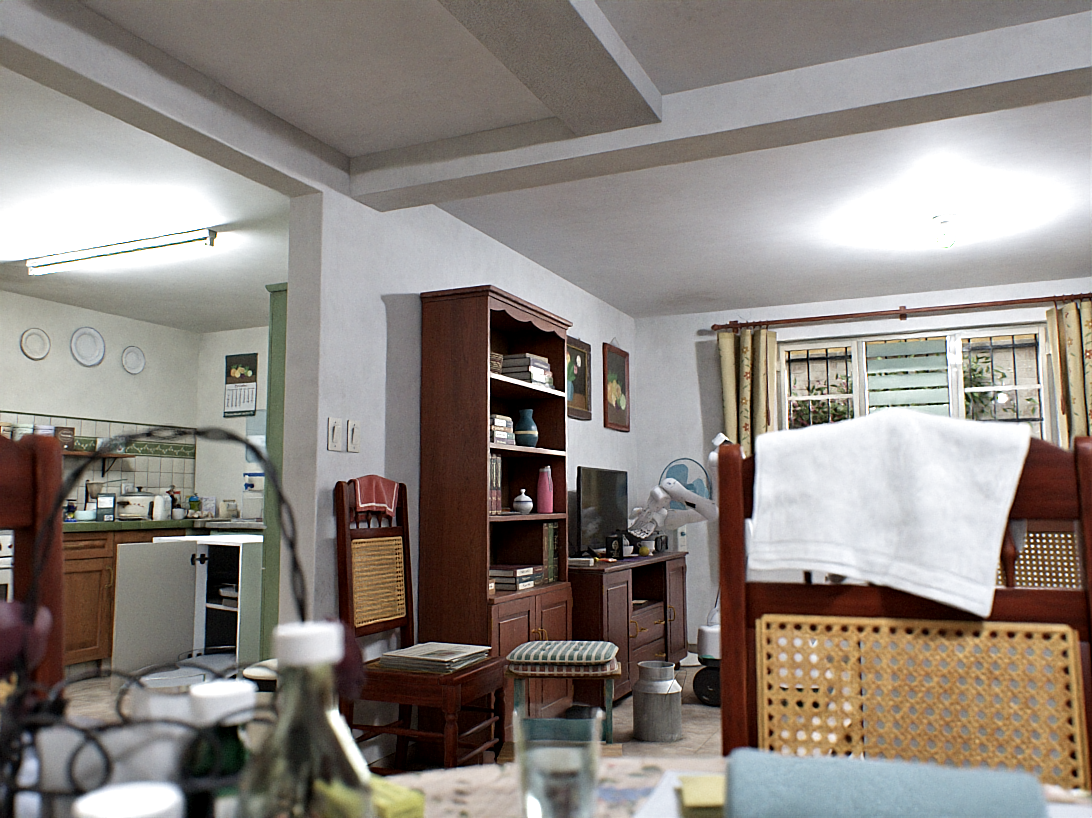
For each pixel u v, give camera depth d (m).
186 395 6.549
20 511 0.850
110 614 5.209
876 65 2.518
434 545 3.522
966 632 0.965
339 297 3.175
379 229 3.423
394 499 3.340
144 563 4.230
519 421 4.087
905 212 3.926
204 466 6.548
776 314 5.808
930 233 4.238
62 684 0.656
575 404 5.121
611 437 5.681
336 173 3.193
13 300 5.361
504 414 4.273
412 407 3.576
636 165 2.962
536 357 4.082
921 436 1.001
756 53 2.520
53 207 3.814
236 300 5.594
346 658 0.605
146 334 6.245
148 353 6.253
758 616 1.037
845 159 3.310
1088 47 2.300
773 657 1.022
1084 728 0.918
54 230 4.137
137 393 6.152
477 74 2.638
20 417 5.356
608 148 2.840
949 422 1.000
